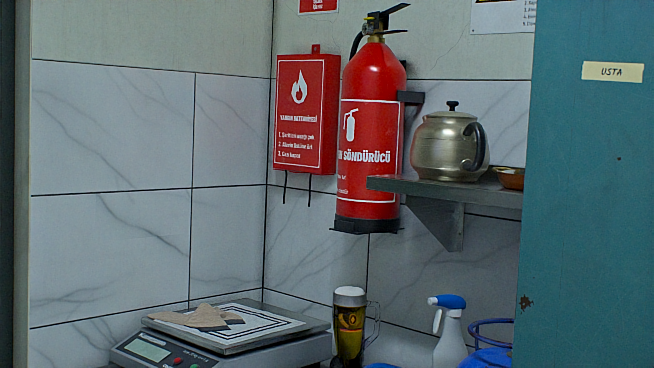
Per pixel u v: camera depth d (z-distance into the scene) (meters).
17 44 1.725
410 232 1.874
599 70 1.043
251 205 2.188
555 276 1.099
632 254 1.023
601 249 1.051
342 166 1.795
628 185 1.023
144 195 1.931
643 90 1.005
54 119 1.740
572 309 1.084
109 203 1.862
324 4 2.037
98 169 1.832
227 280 2.152
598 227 1.053
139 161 1.910
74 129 1.778
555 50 1.086
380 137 1.753
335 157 2.027
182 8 1.957
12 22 1.722
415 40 1.841
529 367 1.133
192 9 1.979
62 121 1.755
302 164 2.039
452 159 1.555
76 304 1.825
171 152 1.976
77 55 1.765
